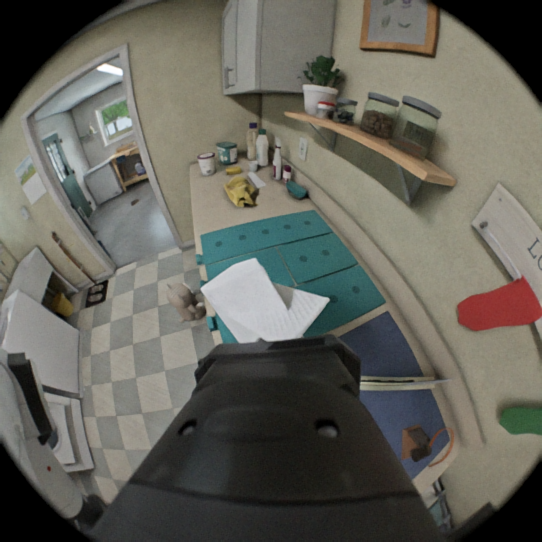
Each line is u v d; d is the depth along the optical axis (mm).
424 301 471
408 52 132
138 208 2439
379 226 578
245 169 1136
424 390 403
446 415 339
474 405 267
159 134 925
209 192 944
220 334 506
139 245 1940
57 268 1148
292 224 783
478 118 120
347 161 596
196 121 975
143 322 1399
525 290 125
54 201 718
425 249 426
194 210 840
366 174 540
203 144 1154
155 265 1768
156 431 905
